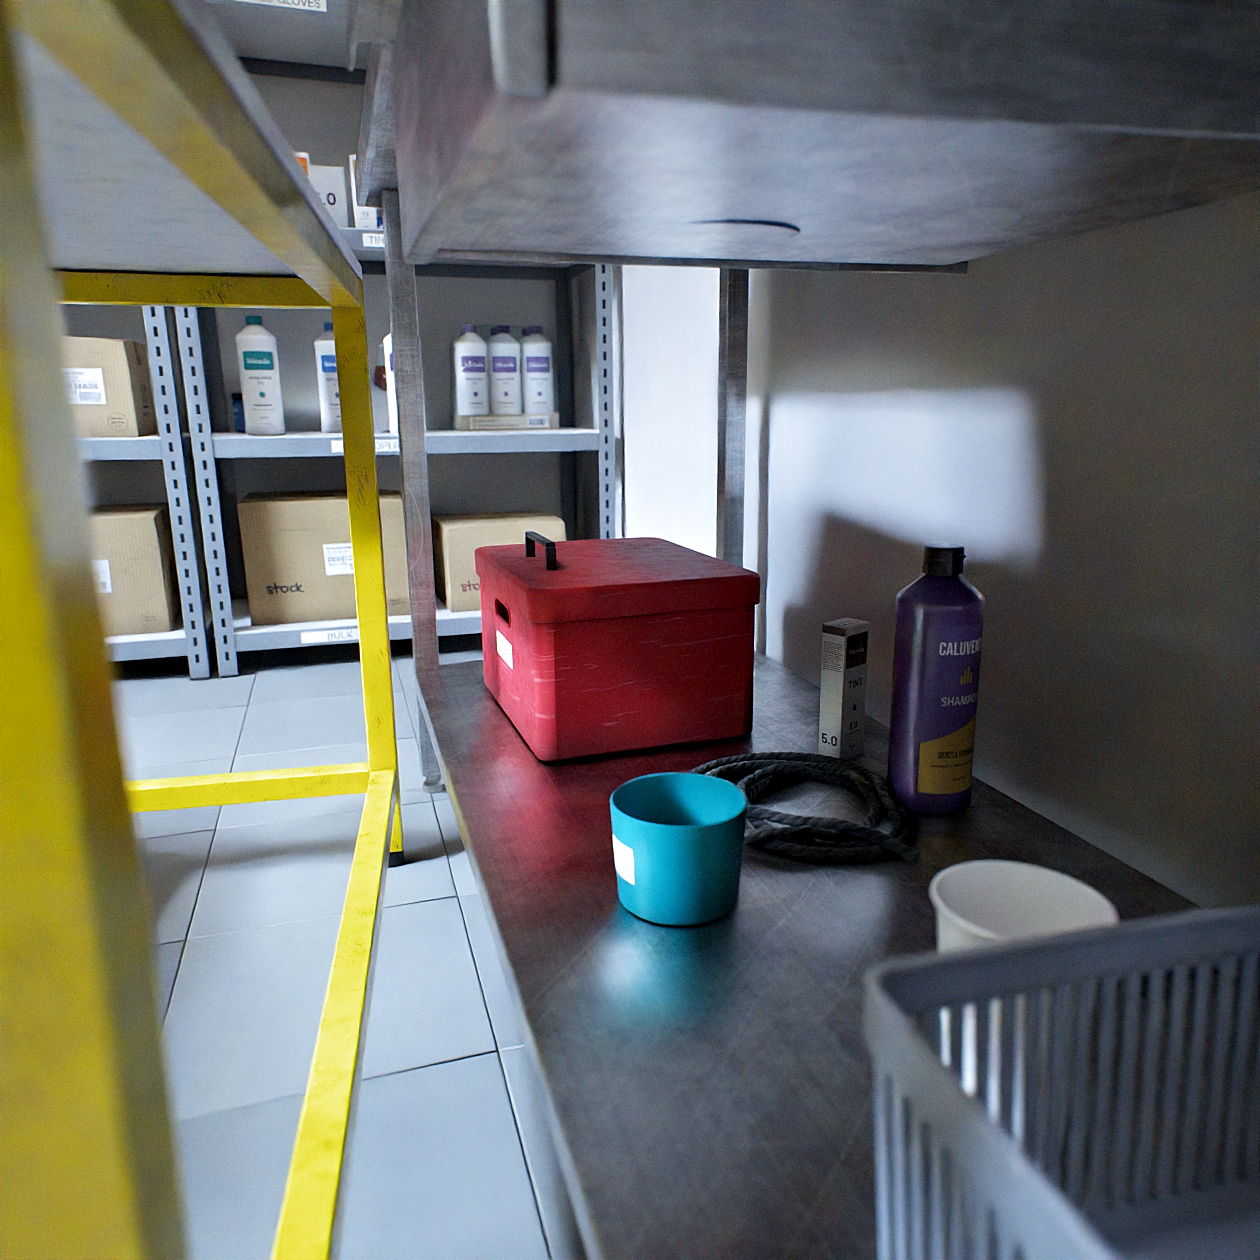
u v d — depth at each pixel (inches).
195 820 56.20
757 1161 20.46
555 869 33.05
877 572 50.27
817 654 57.37
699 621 43.44
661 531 83.19
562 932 29.16
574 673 42.00
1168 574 32.83
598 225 26.88
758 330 61.69
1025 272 38.27
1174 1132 18.04
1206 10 17.40
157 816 56.84
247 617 90.76
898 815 36.06
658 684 43.46
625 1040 24.26
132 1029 9.48
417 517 55.49
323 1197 22.79
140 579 83.36
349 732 70.76
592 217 25.71
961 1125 12.87
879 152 19.36
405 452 54.50
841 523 53.44
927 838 35.16
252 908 46.37
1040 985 16.68
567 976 26.95
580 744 42.84
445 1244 27.99
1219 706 31.38
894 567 48.70
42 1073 8.91
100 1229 9.37
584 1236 19.73
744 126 17.37
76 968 8.75
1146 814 34.58
